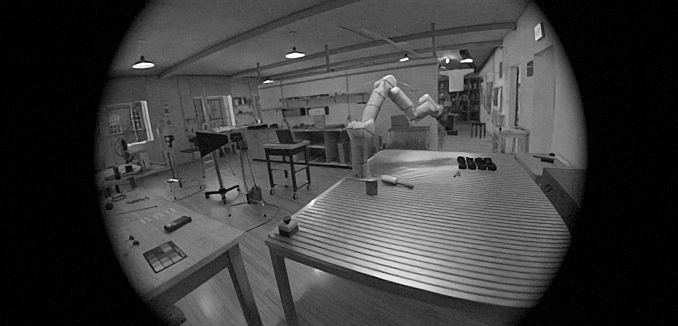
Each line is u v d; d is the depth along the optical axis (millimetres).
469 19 3653
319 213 1175
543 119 3301
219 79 7492
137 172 2198
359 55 6569
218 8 2584
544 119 3293
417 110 1698
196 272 818
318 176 4469
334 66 7530
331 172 4662
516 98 4528
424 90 4258
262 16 3071
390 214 1114
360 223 1055
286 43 4646
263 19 3189
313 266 858
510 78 4476
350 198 1331
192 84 6640
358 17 3488
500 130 3558
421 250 826
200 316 1419
